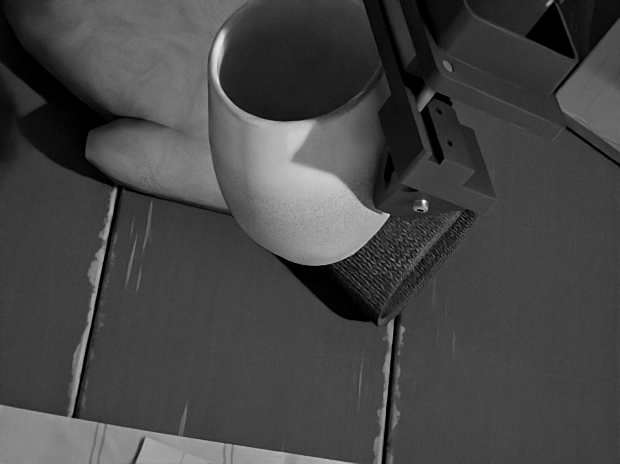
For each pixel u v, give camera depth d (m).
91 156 0.924
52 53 0.951
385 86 0.728
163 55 0.936
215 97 0.731
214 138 0.746
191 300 0.907
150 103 0.926
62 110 0.970
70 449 0.854
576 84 0.989
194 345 0.892
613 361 0.902
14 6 0.969
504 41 0.692
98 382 0.876
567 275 0.930
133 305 0.903
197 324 0.899
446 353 0.899
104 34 0.943
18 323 0.892
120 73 0.934
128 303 0.903
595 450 0.873
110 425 0.862
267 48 0.783
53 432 0.858
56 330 0.891
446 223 0.904
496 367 0.896
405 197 0.715
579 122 0.976
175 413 0.869
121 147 0.917
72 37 0.945
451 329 0.907
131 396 0.873
